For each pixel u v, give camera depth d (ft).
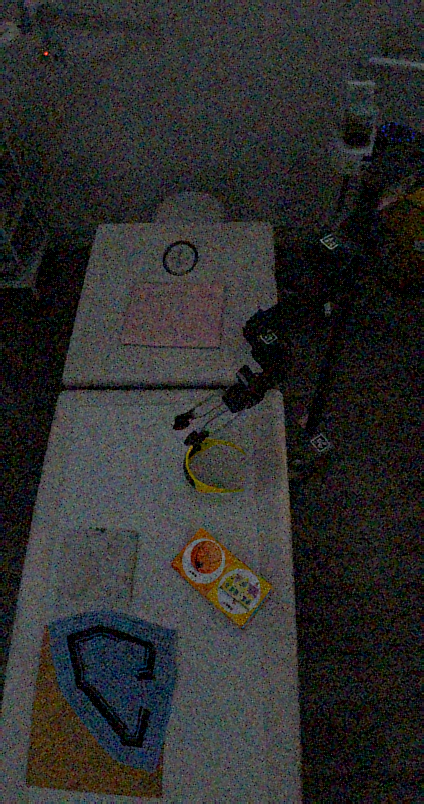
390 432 6.647
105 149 6.971
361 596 5.543
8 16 5.239
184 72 5.975
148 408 4.254
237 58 5.814
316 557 5.795
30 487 6.327
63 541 3.649
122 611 3.385
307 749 4.722
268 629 3.308
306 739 4.774
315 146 6.926
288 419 6.202
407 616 5.404
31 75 5.931
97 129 6.679
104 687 3.100
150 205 7.898
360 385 7.054
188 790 2.785
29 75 5.929
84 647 3.236
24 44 5.564
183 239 5.381
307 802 4.447
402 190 2.464
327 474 6.347
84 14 5.291
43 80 6.003
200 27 5.473
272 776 2.823
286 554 3.591
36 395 7.075
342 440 6.599
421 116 6.434
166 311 4.795
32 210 7.951
